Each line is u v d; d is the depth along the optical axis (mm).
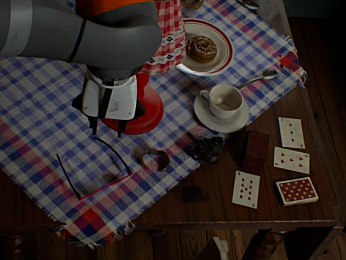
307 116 1798
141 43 1104
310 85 2877
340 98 2867
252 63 1865
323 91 2871
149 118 1668
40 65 1725
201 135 1698
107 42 1071
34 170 1555
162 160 1635
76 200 1533
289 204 1629
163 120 1701
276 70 1867
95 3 1100
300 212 1628
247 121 1750
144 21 1098
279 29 1960
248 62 1864
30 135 1605
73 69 1738
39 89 1684
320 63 2959
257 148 1644
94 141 1629
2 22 983
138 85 1593
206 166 1650
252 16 1967
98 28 1058
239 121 1726
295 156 1717
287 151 1721
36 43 1038
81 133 1635
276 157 1704
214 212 1584
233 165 1667
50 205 1514
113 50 1083
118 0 1098
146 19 1104
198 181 1622
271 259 2386
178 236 2367
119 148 1631
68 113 1660
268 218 1602
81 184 1558
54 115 1649
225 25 1927
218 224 1577
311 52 2986
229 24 1932
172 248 2338
